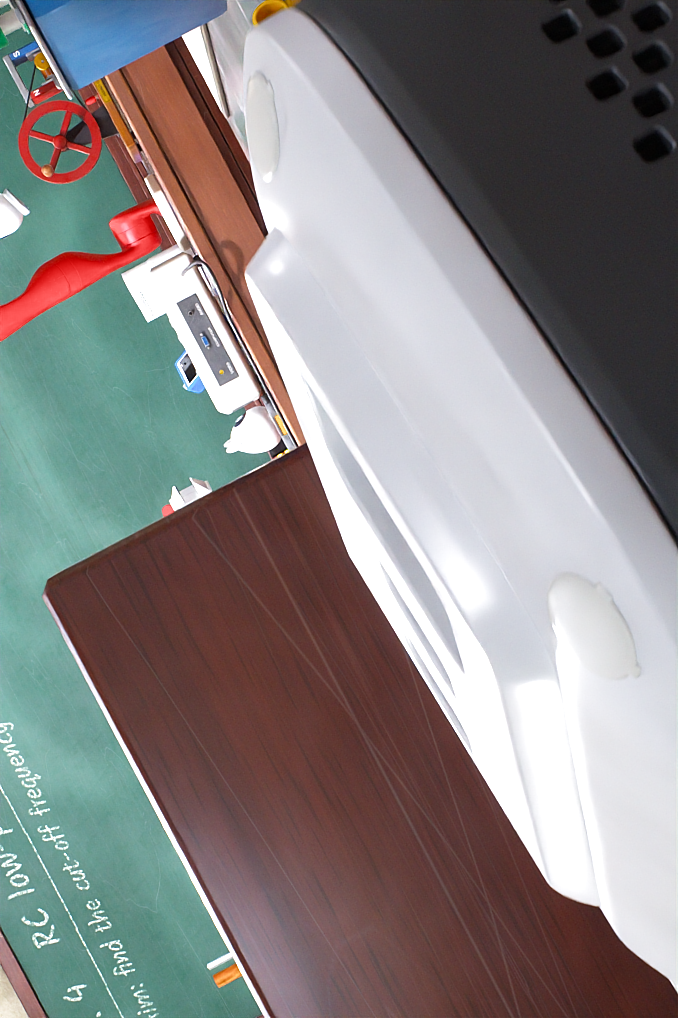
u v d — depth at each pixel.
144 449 5.950
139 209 5.090
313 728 0.532
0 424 5.939
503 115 0.140
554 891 0.534
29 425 5.941
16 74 4.170
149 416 5.949
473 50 0.143
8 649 5.949
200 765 0.531
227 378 4.121
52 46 0.698
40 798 5.958
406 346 0.141
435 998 0.534
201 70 1.157
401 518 0.146
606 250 0.135
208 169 4.031
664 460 0.130
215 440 5.955
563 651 0.138
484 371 0.135
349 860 0.533
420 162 0.140
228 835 0.532
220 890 0.532
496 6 0.144
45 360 5.939
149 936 5.972
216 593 0.531
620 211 0.135
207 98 4.049
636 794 0.149
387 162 0.141
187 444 5.953
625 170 0.136
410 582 0.166
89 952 5.968
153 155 4.020
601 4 0.144
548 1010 0.535
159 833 5.968
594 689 0.138
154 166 4.023
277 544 0.531
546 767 0.159
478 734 0.175
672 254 0.134
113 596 0.530
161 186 4.139
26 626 5.950
